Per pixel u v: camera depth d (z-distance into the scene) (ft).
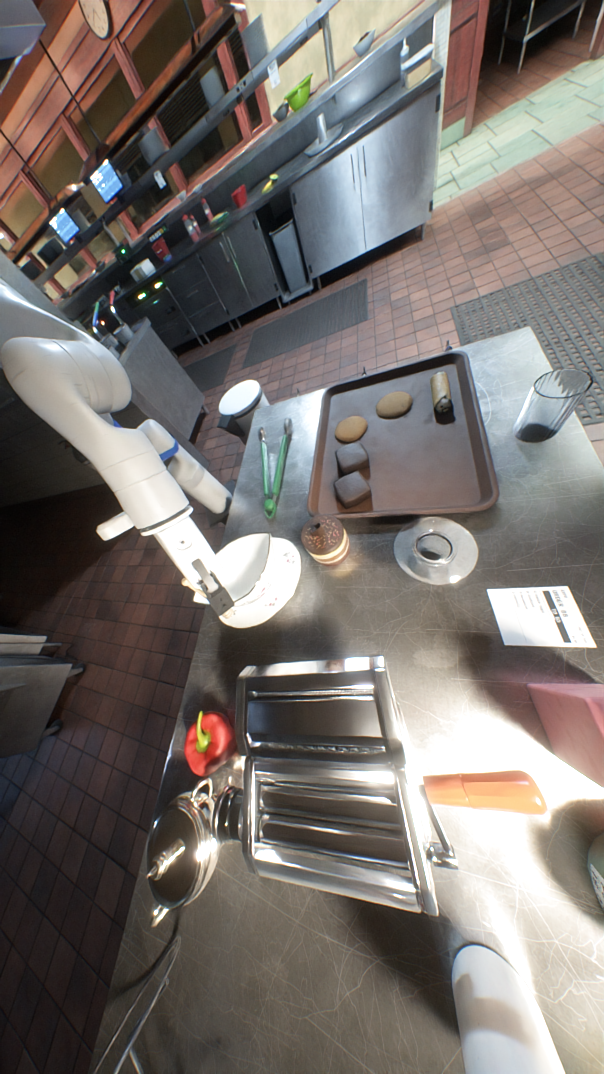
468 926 0.862
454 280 6.962
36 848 4.658
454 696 1.128
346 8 8.991
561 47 10.952
